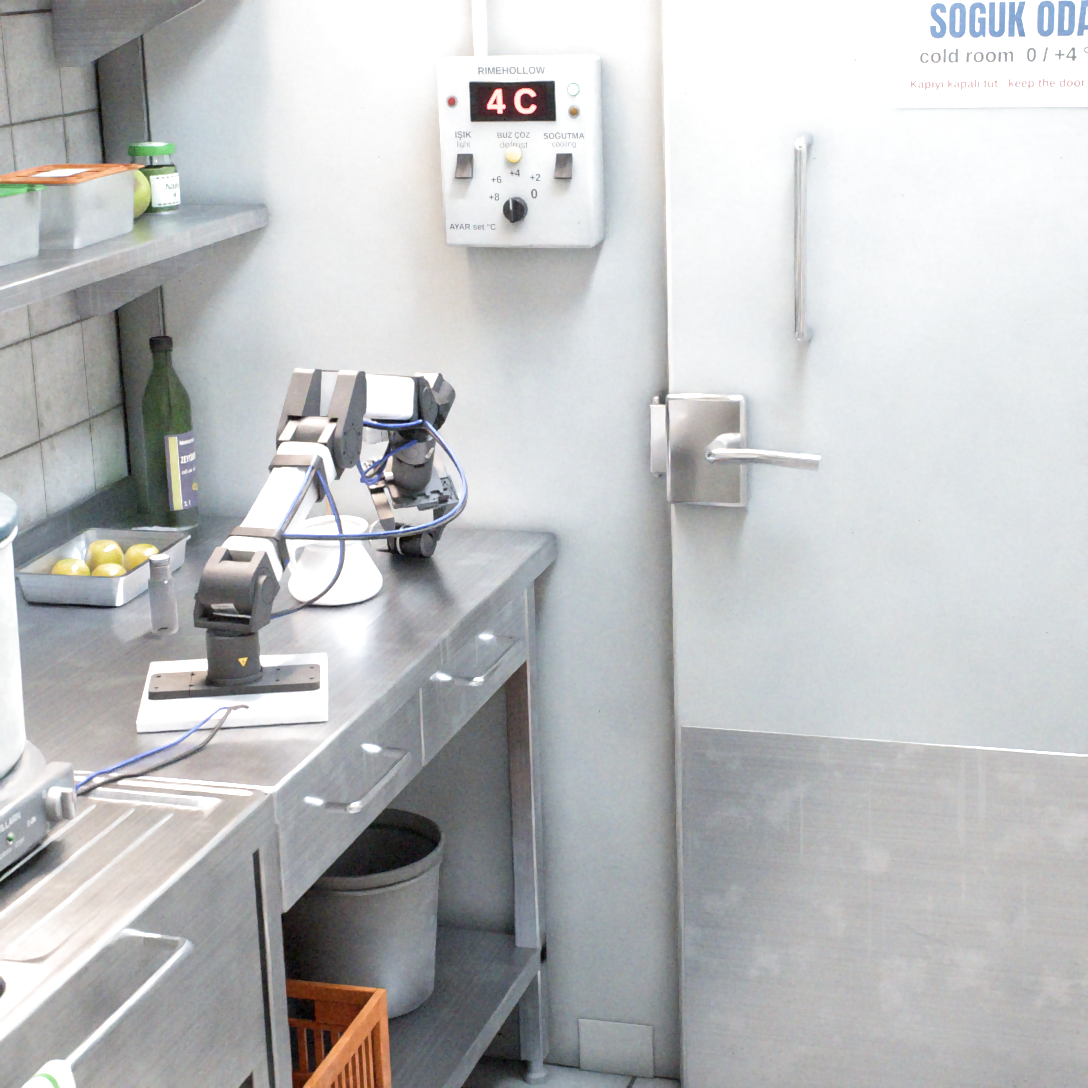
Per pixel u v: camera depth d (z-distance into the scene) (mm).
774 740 3204
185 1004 2170
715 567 3162
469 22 3136
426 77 3175
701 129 3002
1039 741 3091
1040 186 2893
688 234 3045
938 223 2944
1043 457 2985
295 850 2478
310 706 2549
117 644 2842
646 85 3087
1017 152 2890
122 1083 2050
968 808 3146
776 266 3022
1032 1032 3208
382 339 3301
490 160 3107
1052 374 2953
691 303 3070
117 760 2440
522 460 3288
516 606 3224
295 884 2483
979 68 2876
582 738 3379
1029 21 2842
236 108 3271
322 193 3268
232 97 3269
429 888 3201
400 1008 3213
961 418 3003
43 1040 1892
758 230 3016
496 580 3067
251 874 2307
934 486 3039
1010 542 3029
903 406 3022
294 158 3266
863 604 3113
